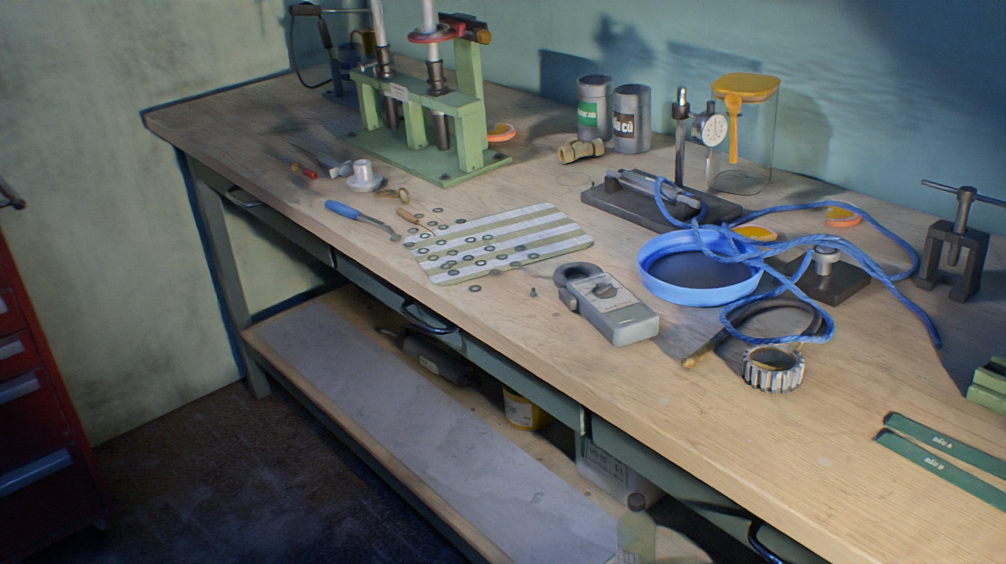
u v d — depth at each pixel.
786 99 1.526
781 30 1.482
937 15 1.273
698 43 1.629
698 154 1.674
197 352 2.551
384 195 1.592
